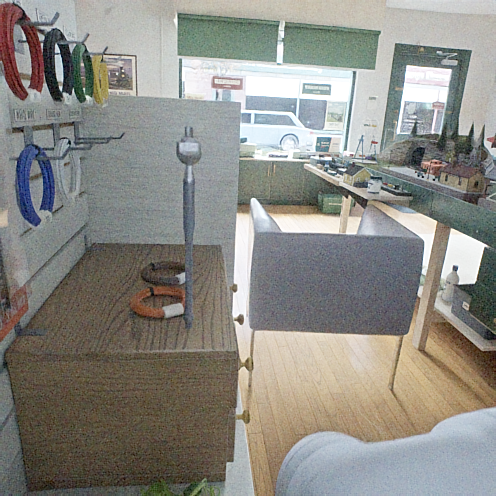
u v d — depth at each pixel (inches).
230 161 38.15
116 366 22.46
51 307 26.37
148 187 38.09
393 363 71.32
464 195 66.17
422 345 85.48
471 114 235.13
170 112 36.16
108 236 39.20
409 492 7.09
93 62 31.00
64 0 30.24
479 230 61.49
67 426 23.41
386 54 219.11
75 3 195.30
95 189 37.62
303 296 64.95
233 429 25.54
